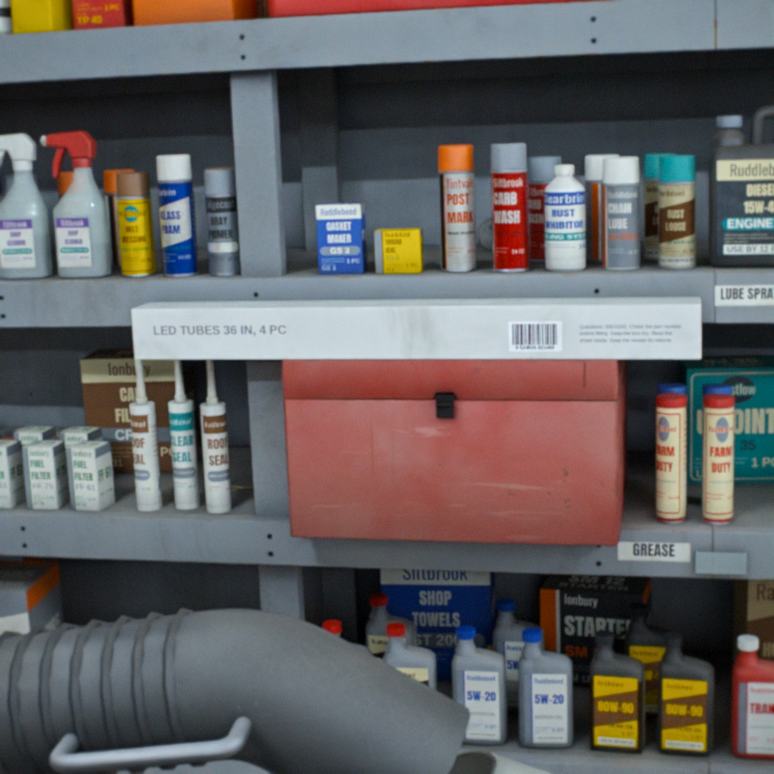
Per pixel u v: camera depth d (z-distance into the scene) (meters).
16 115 3.231
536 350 2.376
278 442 2.653
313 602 3.316
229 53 2.485
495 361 2.393
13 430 3.206
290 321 2.457
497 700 2.677
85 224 2.647
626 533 2.506
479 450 2.430
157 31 2.504
